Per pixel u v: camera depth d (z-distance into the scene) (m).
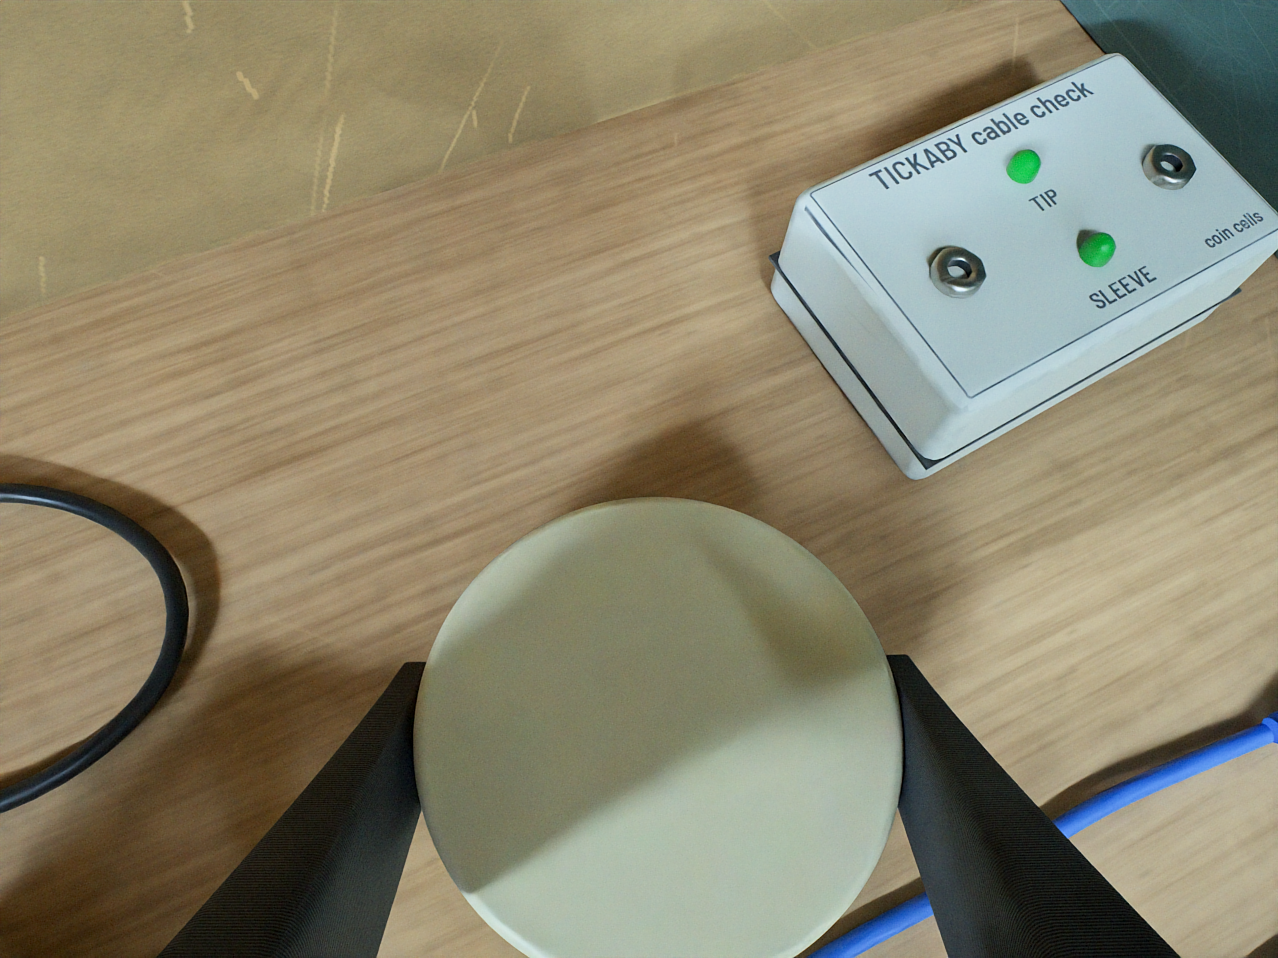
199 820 0.142
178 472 0.163
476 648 0.120
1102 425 0.176
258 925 0.082
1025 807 0.096
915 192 0.155
